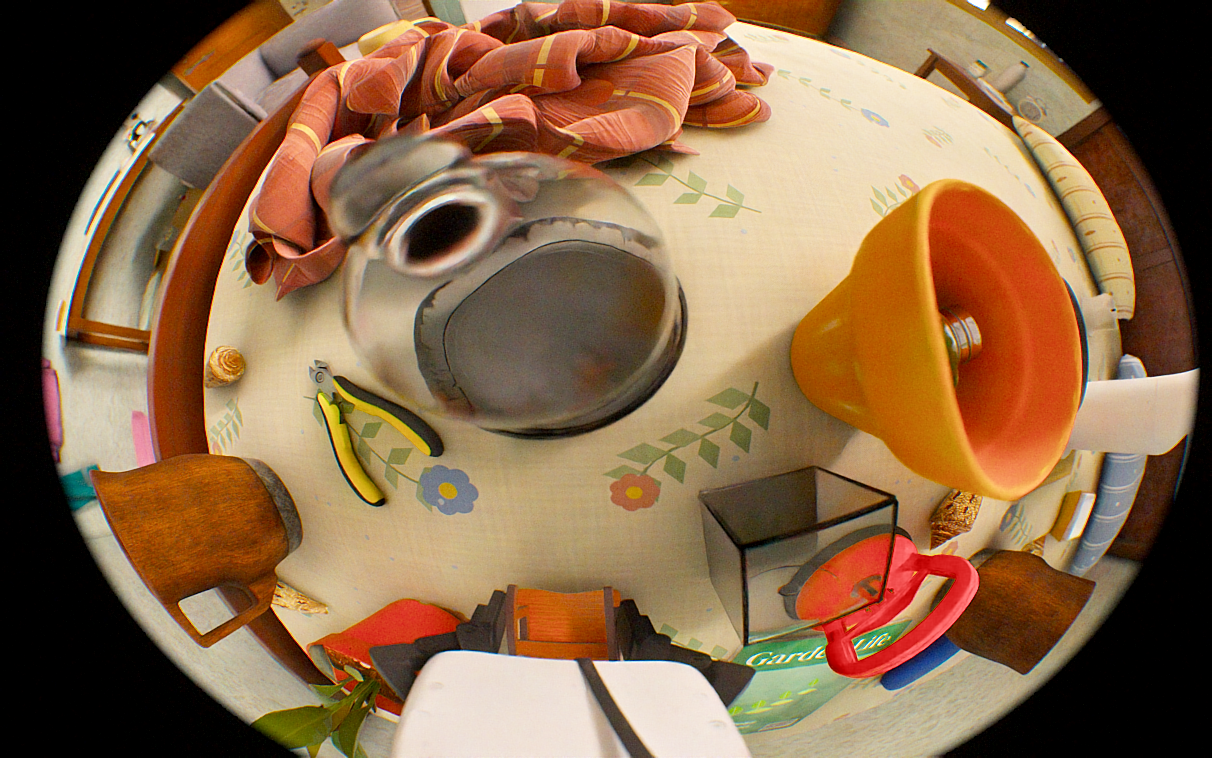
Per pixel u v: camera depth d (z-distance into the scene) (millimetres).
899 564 152
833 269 197
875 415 90
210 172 347
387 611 143
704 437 186
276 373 189
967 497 153
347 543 175
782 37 253
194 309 195
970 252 101
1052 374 76
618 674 72
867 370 88
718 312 192
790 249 197
